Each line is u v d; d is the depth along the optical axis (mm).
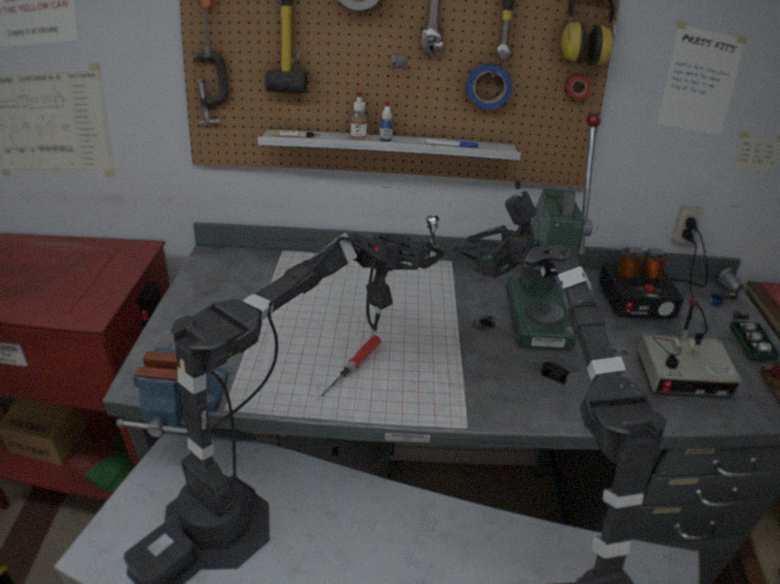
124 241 1683
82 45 1447
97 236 1771
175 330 848
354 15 1385
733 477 1270
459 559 1030
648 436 752
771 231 1665
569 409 1236
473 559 1031
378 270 1129
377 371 1315
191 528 978
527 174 1592
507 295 1602
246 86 1489
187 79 1480
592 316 905
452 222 1704
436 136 1546
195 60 1427
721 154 1546
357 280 1626
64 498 1936
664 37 1386
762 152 1530
